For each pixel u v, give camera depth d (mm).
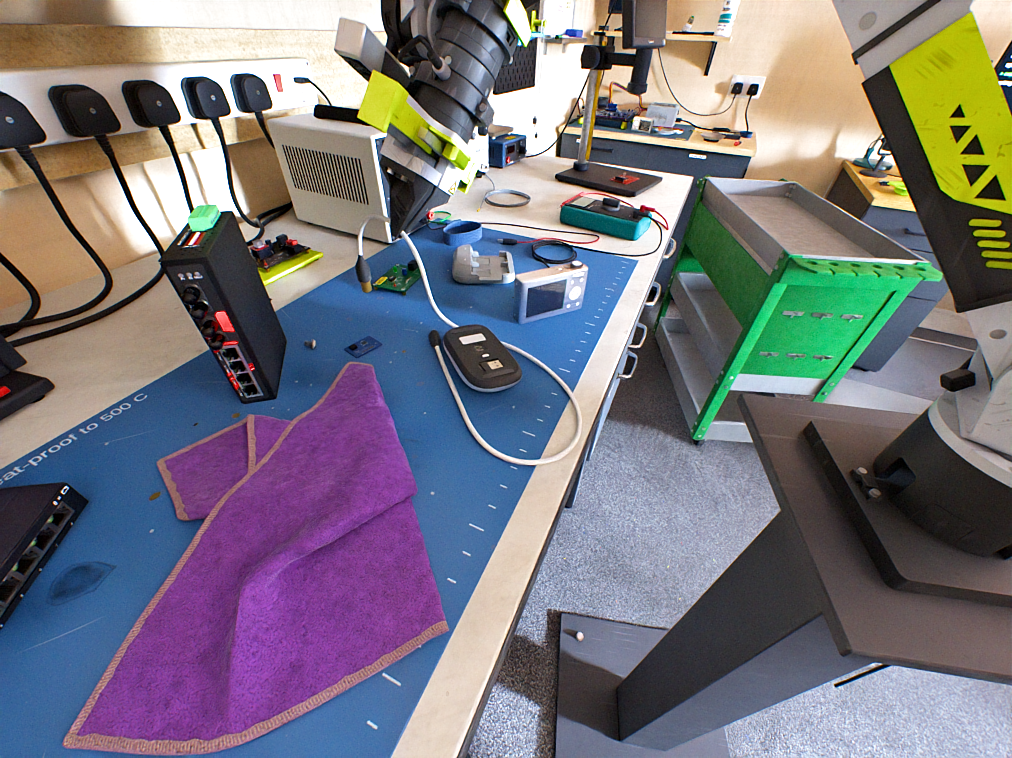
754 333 1142
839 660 404
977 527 255
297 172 639
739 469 1451
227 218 341
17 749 195
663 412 1656
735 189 1522
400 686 219
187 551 265
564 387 402
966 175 194
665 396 1730
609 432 1563
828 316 1094
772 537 423
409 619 239
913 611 252
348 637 232
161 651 225
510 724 897
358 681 217
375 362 427
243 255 360
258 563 259
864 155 1877
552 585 1125
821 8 1713
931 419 273
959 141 189
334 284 549
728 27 1774
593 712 909
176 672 218
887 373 1908
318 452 324
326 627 235
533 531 292
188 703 209
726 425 1404
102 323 465
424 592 249
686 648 597
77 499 282
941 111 188
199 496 296
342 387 388
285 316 486
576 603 1092
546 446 352
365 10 826
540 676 966
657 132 1873
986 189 193
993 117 180
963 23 172
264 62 610
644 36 760
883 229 1543
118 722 202
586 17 1910
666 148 1856
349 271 579
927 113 191
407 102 292
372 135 545
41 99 423
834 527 293
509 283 569
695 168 1855
